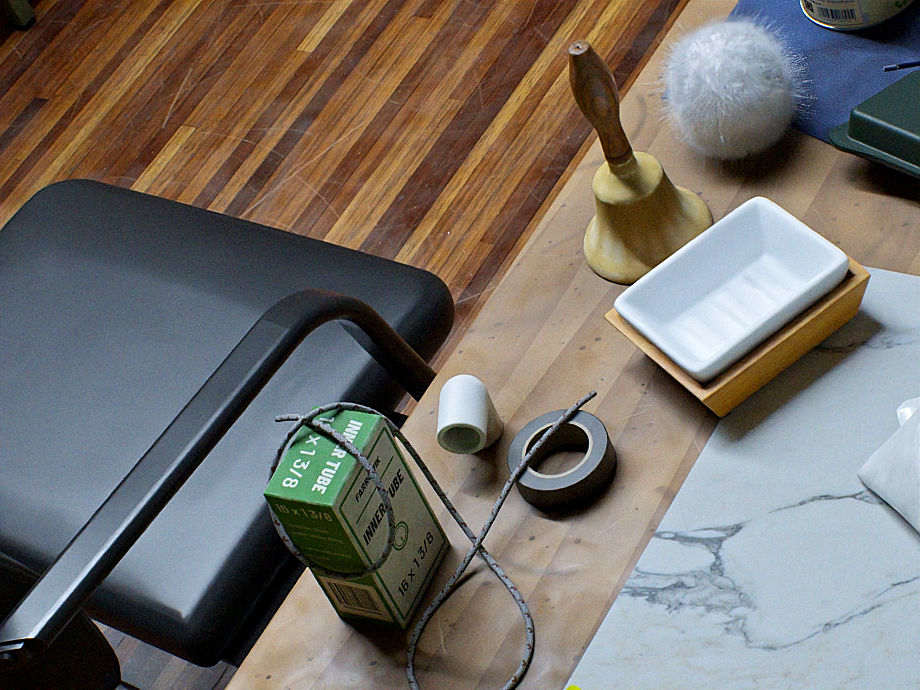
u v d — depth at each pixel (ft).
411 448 3.841
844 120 4.388
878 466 3.696
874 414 3.852
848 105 4.416
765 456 3.867
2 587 5.176
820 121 4.409
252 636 5.972
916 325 3.961
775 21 4.669
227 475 6.076
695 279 4.069
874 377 3.910
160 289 6.680
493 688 3.716
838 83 4.472
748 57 4.274
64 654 5.369
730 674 3.578
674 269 4.051
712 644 3.630
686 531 3.810
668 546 3.800
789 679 3.535
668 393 4.046
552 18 9.618
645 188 4.183
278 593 6.041
